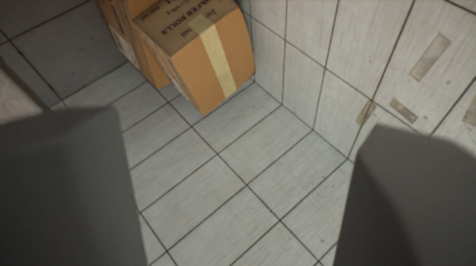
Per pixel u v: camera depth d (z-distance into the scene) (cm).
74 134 5.3
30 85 113.4
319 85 91.9
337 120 95.4
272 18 90.4
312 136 109.0
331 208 95.3
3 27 96.9
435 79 61.2
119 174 7.7
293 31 86.5
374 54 69.3
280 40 93.8
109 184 7.0
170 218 96.9
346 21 69.9
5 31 97.9
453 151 5.4
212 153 108.0
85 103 123.6
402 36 61.3
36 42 105.8
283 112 115.1
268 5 88.3
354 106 85.2
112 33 117.9
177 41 81.8
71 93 126.1
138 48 101.1
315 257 88.3
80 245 5.8
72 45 114.4
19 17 98.0
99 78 130.3
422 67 61.9
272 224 93.9
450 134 66.2
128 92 125.2
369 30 66.5
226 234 93.2
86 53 119.8
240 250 90.6
